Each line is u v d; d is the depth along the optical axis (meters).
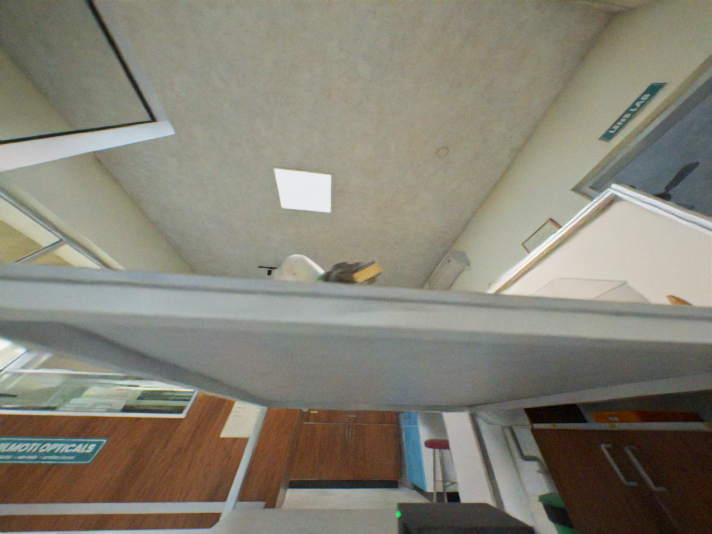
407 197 2.527
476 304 0.247
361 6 1.383
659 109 1.126
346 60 1.589
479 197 2.511
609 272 0.759
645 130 1.191
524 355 0.413
